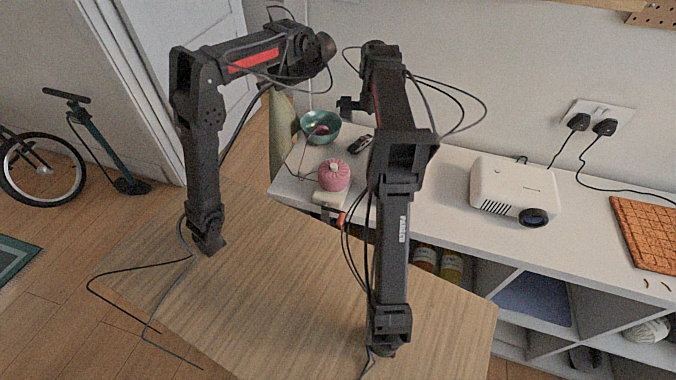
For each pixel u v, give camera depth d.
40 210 1.732
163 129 1.583
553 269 0.757
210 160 0.581
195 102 0.484
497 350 1.304
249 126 2.255
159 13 1.353
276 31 0.568
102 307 1.405
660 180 0.930
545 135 0.933
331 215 0.875
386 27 0.836
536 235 0.818
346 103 0.757
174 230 0.781
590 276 0.747
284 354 0.608
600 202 0.897
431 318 0.661
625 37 0.698
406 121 0.466
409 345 0.625
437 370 0.598
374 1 0.797
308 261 0.737
